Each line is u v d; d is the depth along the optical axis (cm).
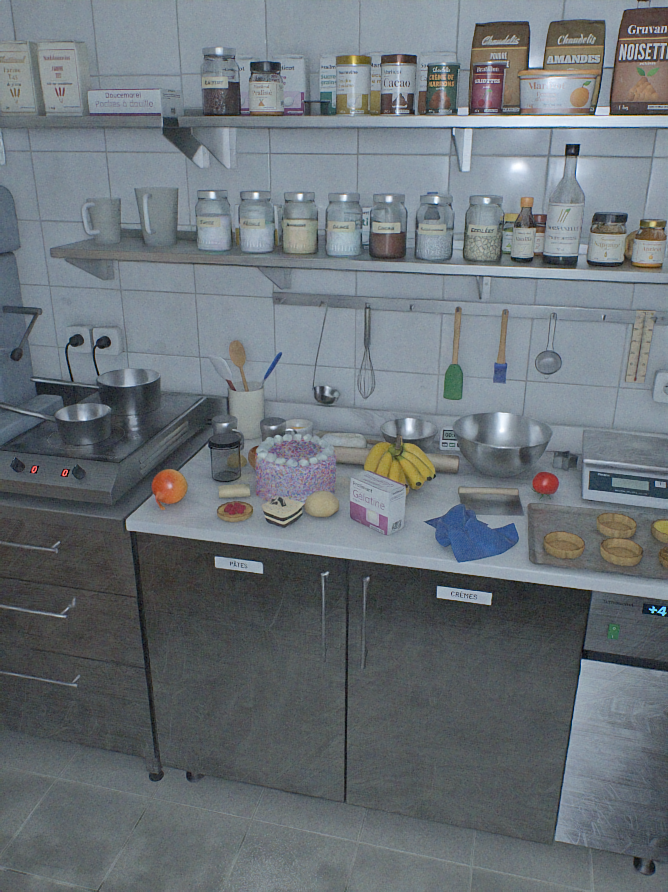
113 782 225.0
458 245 209.9
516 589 168.4
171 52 210.3
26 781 225.2
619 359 211.5
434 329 220.9
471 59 185.0
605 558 166.0
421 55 187.9
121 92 196.7
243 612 188.9
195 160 214.0
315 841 206.4
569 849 204.3
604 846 189.7
